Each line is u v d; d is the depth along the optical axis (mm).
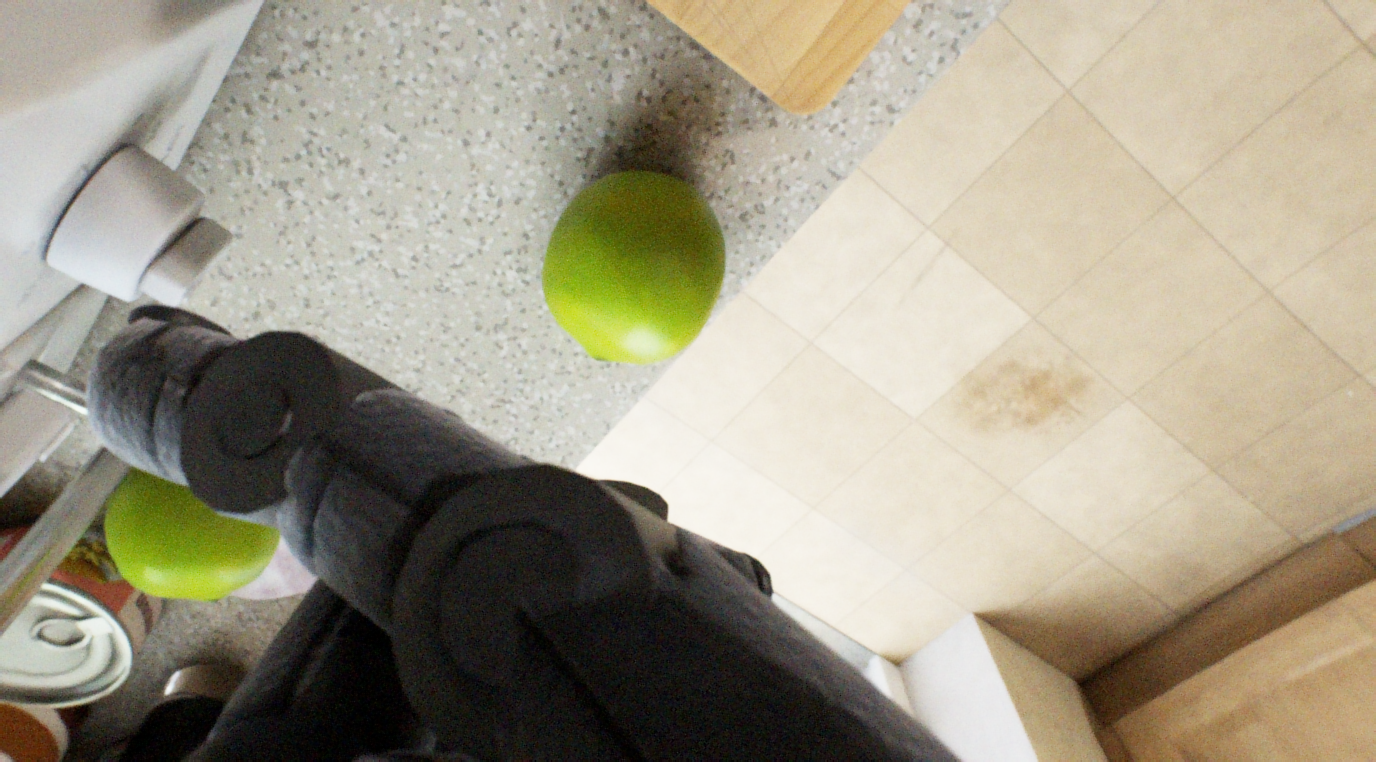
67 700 448
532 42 322
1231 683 1627
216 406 87
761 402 1510
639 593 66
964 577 1746
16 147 183
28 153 190
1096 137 1280
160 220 242
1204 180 1320
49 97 184
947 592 1768
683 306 311
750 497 1624
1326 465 1615
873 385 1498
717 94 333
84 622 421
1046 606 1795
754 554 1701
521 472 72
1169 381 1510
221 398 87
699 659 62
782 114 338
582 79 329
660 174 323
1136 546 1712
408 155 342
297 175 346
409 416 83
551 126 338
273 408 84
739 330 1432
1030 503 1648
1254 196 1337
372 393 85
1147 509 1662
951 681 1753
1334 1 1200
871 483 1613
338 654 81
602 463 1572
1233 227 1362
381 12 315
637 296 303
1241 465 1611
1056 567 1737
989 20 323
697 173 349
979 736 1641
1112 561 1732
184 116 290
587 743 60
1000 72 1226
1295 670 1566
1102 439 1572
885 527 1671
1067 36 1204
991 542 1698
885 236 1351
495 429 413
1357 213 1358
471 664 67
